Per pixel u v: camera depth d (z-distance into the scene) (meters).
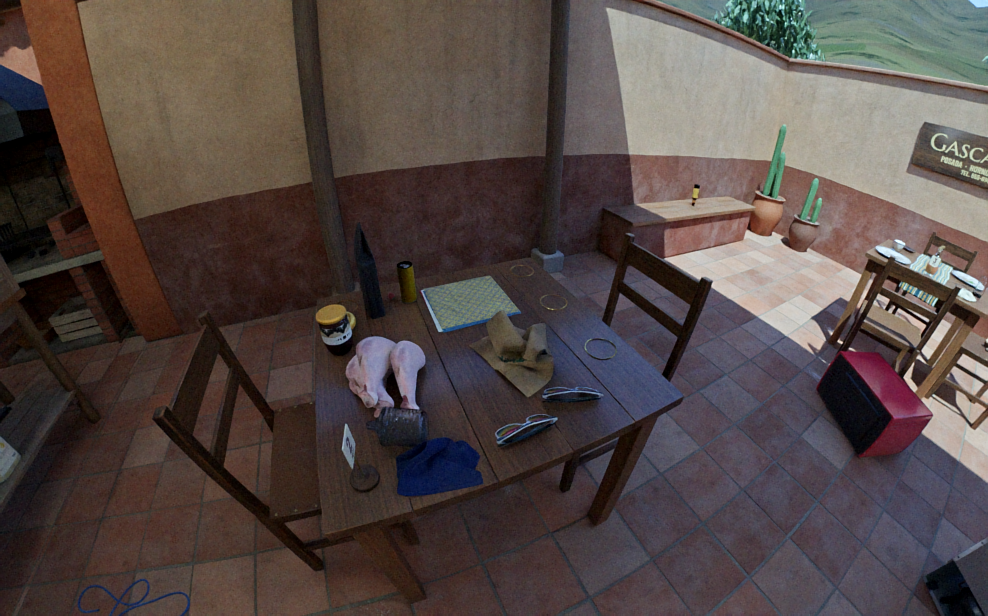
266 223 2.052
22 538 0.708
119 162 1.436
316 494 0.840
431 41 1.944
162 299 1.910
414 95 2.078
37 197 1.596
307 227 2.189
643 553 1.074
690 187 3.520
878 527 0.947
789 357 1.979
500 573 1.037
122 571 0.774
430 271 2.748
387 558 0.691
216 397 1.637
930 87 1.960
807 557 0.936
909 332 1.432
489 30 2.040
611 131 2.798
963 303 1.186
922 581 0.707
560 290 1.245
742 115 3.356
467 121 2.304
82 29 1.015
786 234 3.972
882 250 1.756
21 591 0.564
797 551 0.966
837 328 2.009
